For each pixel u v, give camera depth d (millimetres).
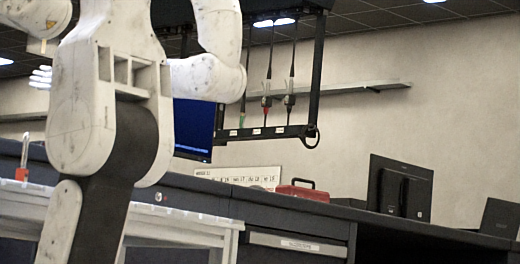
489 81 12764
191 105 4718
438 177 12999
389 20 13424
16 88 18752
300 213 4485
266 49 15134
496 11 12679
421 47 13463
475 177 12676
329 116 14220
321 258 4570
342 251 4594
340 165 13974
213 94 2499
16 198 2586
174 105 4660
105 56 2328
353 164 13843
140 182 2386
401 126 13463
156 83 2395
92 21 2372
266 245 4311
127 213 2391
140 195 3955
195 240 2955
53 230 2336
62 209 2329
